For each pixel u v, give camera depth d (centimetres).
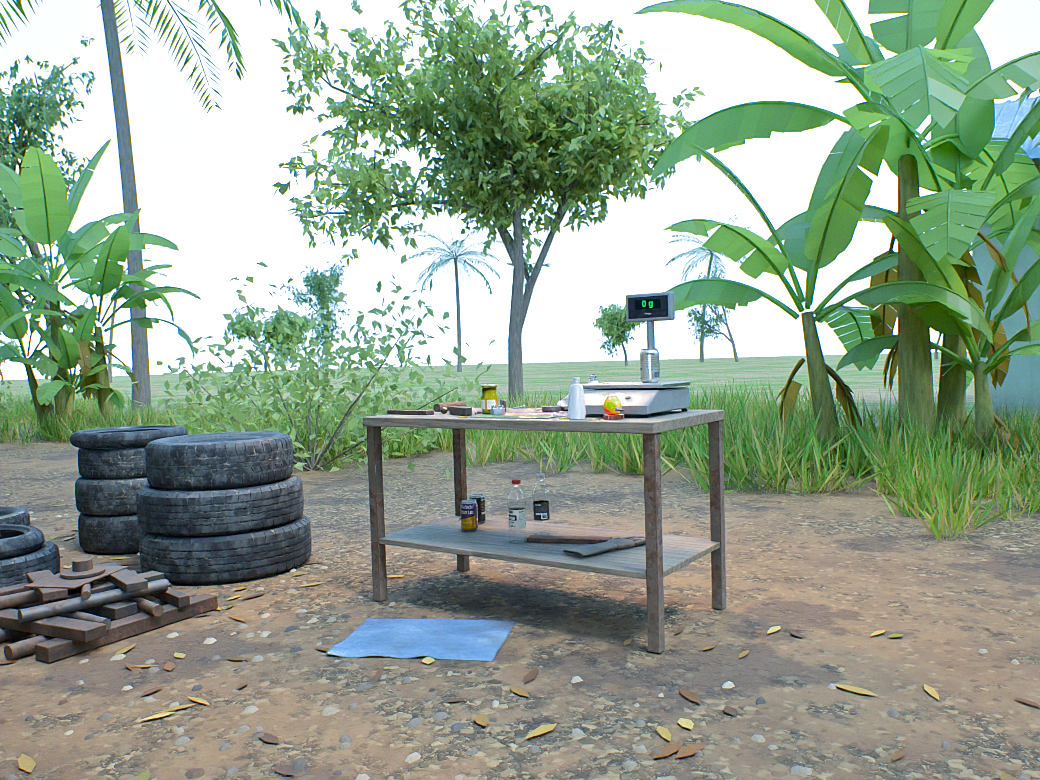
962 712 207.2
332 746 200.6
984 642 255.9
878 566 350.9
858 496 519.7
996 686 222.2
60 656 264.5
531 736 201.4
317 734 207.4
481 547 300.6
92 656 268.1
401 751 197.1
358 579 357.2
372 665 254.4
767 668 241.8
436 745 199.7
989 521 407.9
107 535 414.4
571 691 230.0
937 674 232.3
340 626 293.4
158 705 227.6
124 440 415.9
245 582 357.1
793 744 194.1
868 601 302.6
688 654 255.6
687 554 280.3
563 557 281.8
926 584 321.5
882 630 269.2
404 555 399.4
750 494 540.4
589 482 614.6
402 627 289.7
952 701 214.0
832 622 280.7
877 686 225.7
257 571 359.0
